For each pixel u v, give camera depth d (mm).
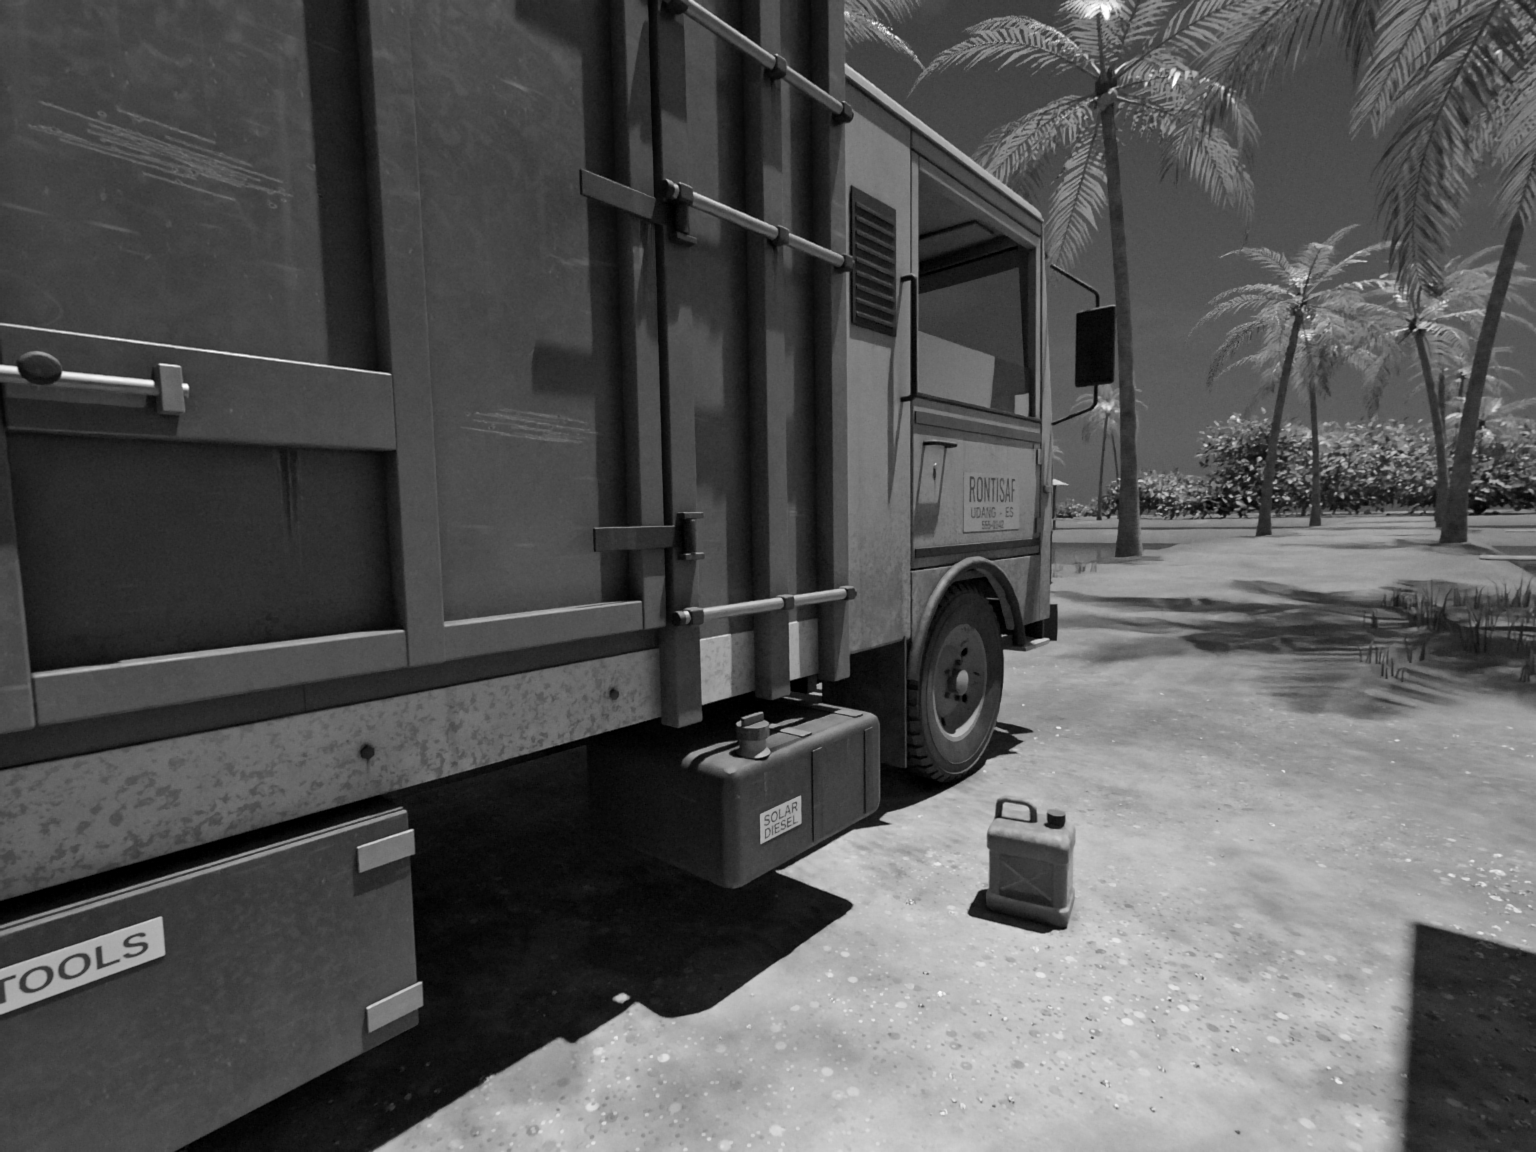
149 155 839
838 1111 1200
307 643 941
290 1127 1193
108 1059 826
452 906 1860
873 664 2345
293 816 974
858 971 1564
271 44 921
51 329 786
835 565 1766
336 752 1009
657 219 1319
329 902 985
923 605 2350
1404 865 1991
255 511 926
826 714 1797
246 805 934
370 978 1029
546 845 2196
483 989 1528
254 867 920
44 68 775
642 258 1308
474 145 1116
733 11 1511
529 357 1197
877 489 2126
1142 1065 1289
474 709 1153
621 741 1640
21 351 737
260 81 914
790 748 1564
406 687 1078
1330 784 2575
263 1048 936
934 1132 1157
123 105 821
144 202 837
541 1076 1287
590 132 1265
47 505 788
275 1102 1245
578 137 1248
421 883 1982
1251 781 2614
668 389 1359
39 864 797
